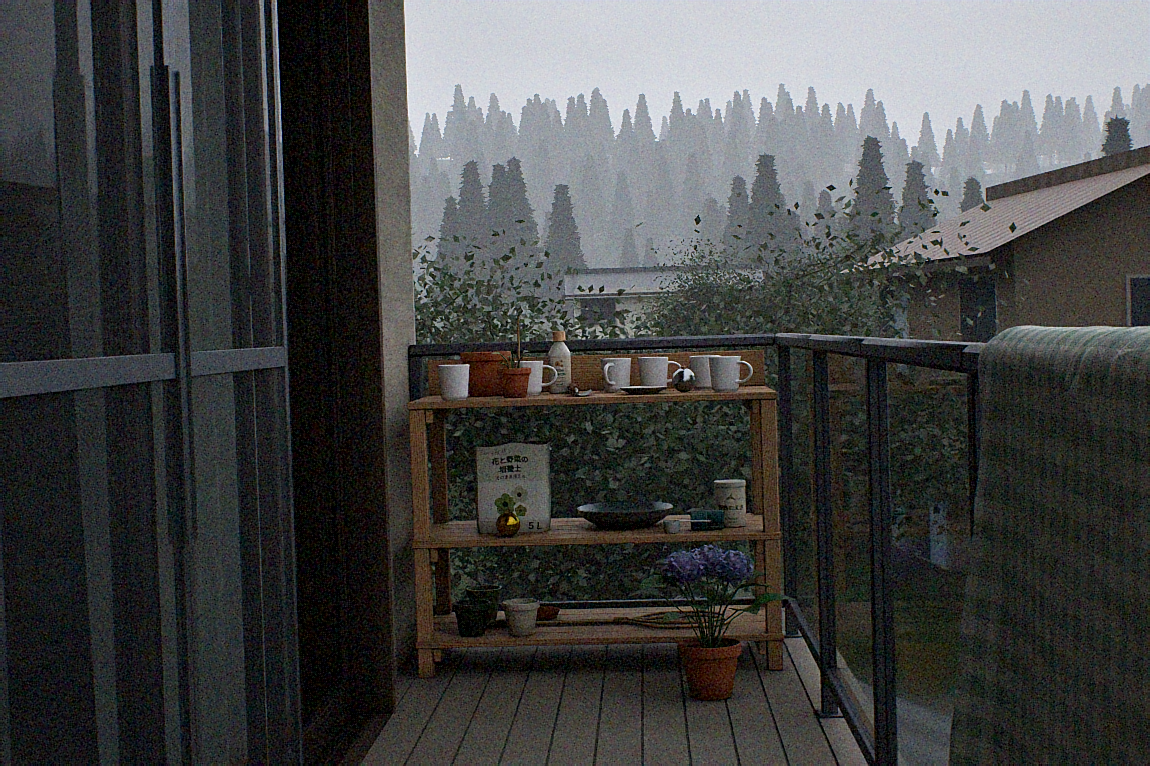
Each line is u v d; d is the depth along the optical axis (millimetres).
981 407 1708
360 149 3864
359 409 3863
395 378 4455
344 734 3713
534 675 4272
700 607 3814
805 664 4302
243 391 3137
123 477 2186
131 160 2262
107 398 2131
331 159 3797
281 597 3183
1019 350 1562
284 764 3081
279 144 3161
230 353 2743
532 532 4383
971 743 1678
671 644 4628
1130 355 1206
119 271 2408
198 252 2590
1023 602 1561
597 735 3637
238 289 3131
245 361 2845
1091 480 1308
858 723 3204
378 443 3885
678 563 3903
